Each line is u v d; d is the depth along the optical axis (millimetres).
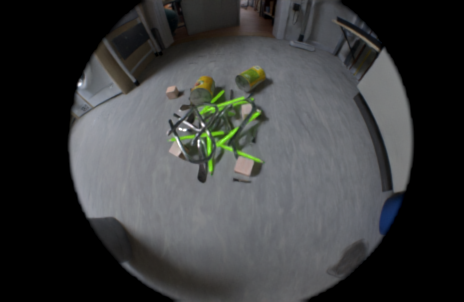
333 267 166
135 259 168
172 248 223
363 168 316
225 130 379
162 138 368
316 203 284
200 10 627
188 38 789
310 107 424
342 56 684
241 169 291
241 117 398
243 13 1580
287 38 739
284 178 319
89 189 245
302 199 292
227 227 265
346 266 149
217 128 382
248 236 254
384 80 201
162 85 488
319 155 344
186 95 446
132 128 388
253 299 141
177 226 257
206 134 340
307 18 466
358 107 447
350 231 222
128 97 478
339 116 414
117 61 300
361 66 513
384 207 212
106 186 275
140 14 269
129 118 411
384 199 240
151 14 375
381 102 252
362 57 461
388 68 154
